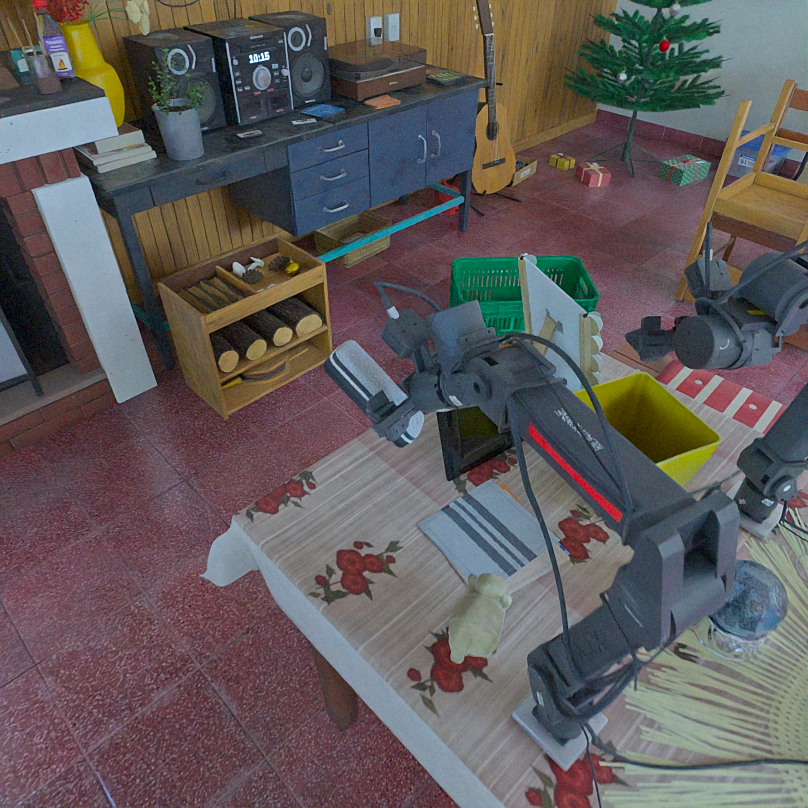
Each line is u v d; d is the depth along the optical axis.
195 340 2.172
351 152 2.668
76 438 2.262
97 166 2.095
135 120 2.518
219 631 1.709
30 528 1.963
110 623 1.724
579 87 3.950
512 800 0.737
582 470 0.502
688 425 1.022
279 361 2.445
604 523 1.048
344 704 1.434
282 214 2.688
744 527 1.036
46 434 2.251
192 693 1.583
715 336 0.698
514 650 0.880
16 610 1.751
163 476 2.129
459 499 1.082
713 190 2.602
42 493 2.069
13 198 1.843
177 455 2.202
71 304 2.119
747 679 0.851
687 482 1.117
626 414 1.131
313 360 2.568
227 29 2.367
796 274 0.678
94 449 2.222
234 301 2.164
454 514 1.054
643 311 2.914
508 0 3.677
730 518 0.488
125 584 1.815
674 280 3.130
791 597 0.944
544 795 0.743
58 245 1.967
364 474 1.125
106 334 2.226
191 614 1.746
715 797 0.743
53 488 2.085
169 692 1.584
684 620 0.498
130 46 2.254
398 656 0.869
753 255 3.326
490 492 1.092
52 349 2.353
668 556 0.462
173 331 2.302
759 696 0.834
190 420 2.338
